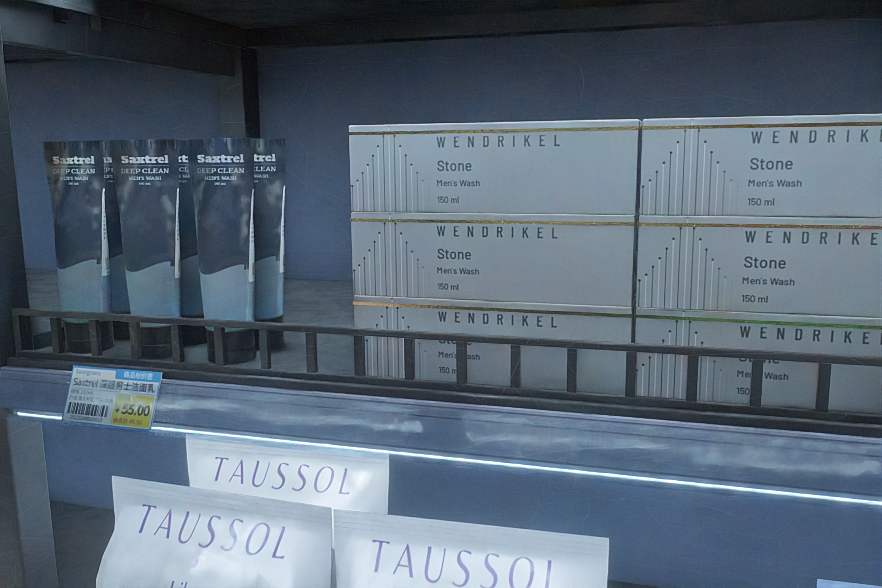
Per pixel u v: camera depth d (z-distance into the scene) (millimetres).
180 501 643
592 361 466
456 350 470
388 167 482
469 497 890
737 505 805
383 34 798
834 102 719
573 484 852
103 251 571
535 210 461
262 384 505
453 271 481
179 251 561
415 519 580
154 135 929
